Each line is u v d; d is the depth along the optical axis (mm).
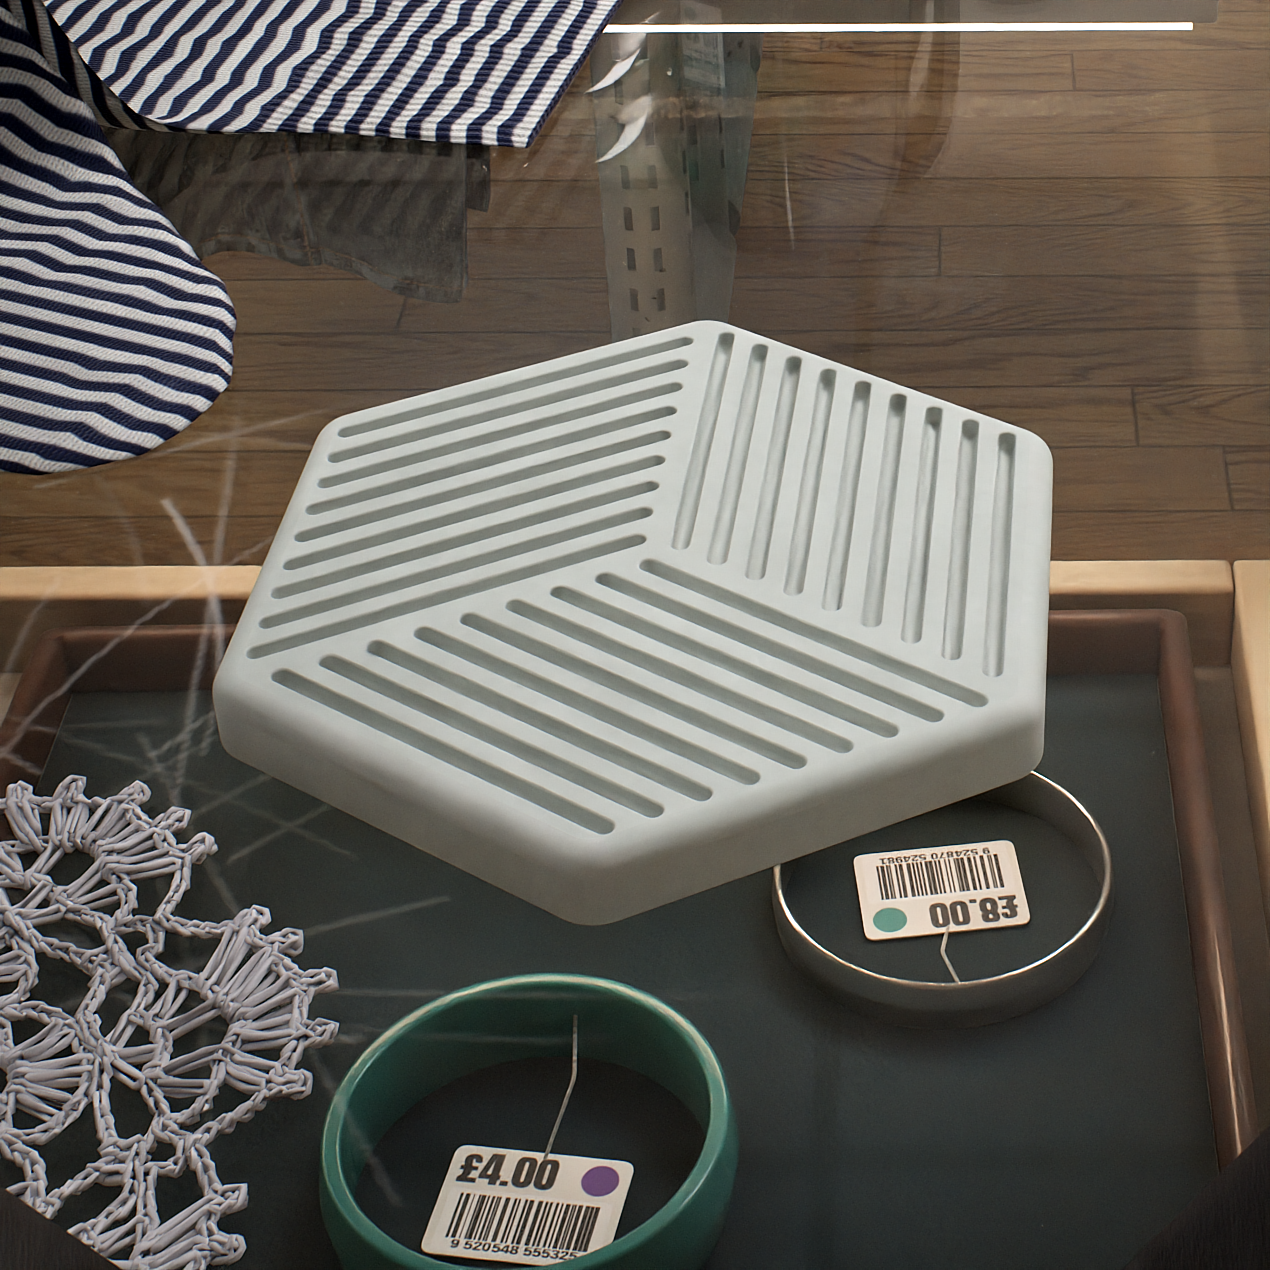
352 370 2064
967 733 318
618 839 302
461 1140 537
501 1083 549
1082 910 590
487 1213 521
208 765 628
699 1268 510
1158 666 655
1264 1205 64
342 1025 562
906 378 2054
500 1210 522
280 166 1828
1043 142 2358
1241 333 2105
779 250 2209
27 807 320
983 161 2330
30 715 622
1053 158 2334
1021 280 2170
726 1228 520
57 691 641
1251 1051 565
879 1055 555
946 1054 556
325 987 295
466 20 491
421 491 356
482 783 310
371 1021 563
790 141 2360
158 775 626
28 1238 59
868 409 372
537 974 547
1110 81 2452
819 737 318
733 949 580
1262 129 2377
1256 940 592
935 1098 546
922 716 322
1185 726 617
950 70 2470
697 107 2020
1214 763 639
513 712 322
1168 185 2296
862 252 2206
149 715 643
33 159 442
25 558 1871
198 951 580
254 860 603
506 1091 548
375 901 592
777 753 316
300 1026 290
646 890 305
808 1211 523
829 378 381
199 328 407
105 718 642
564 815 308
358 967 576
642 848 302
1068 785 622
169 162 1833
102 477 1950
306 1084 284
